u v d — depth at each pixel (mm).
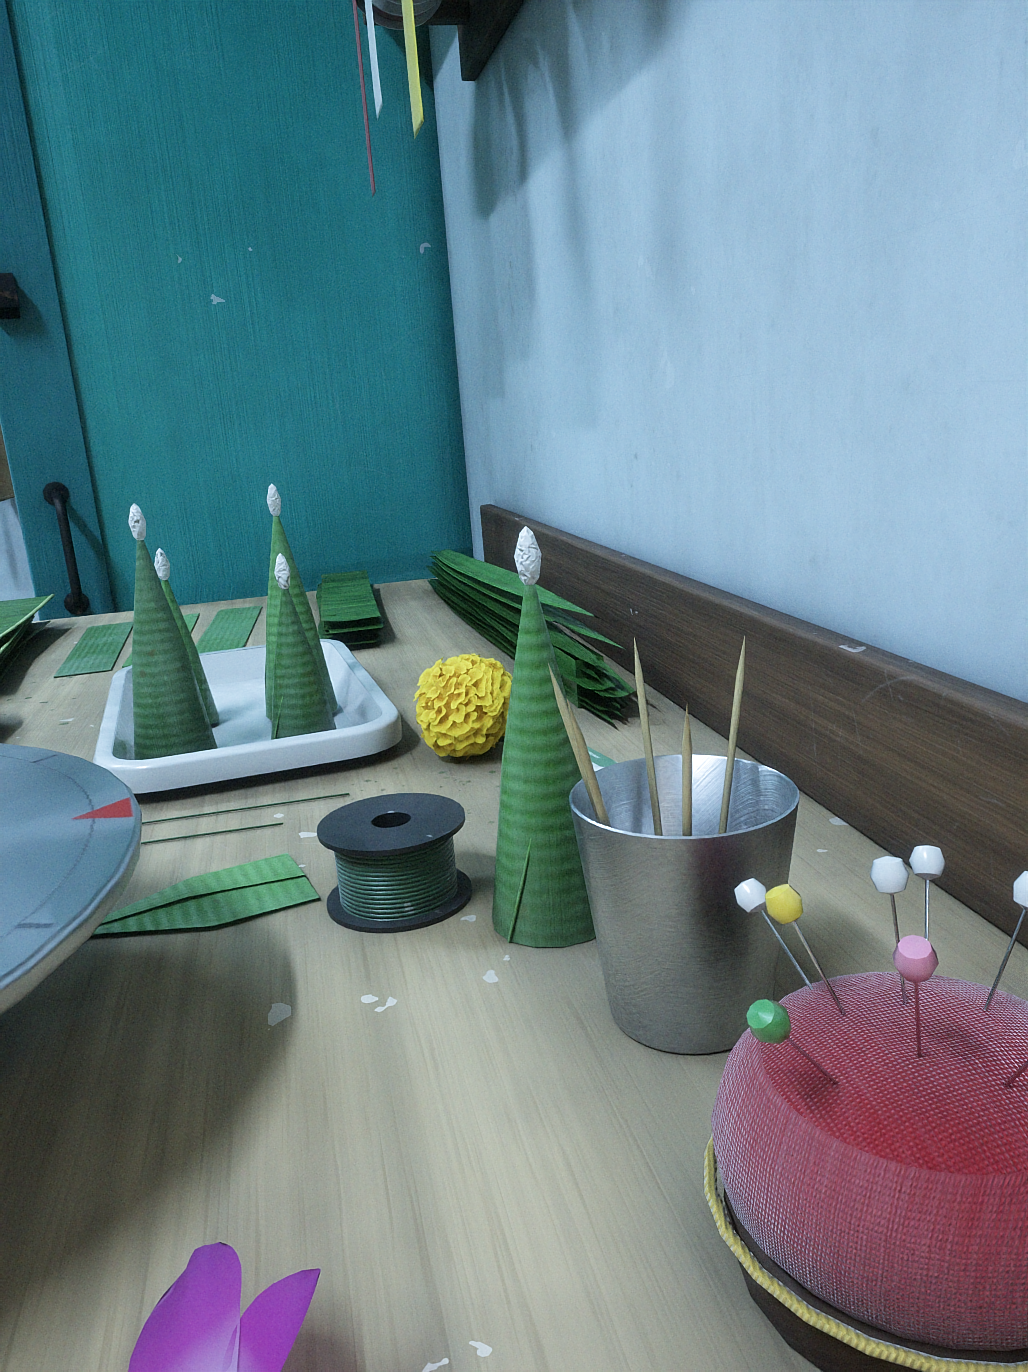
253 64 1037
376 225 1123
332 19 1061
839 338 394
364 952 337
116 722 553
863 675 378
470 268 1038
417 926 349
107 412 1043
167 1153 250
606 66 597
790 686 436
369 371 1151
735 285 473
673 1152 238
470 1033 289
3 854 267
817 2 379
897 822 368
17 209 970
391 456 1182
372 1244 218
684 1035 269
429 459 1204
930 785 345
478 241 986
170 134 1016
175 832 450
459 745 496
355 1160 243
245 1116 262
